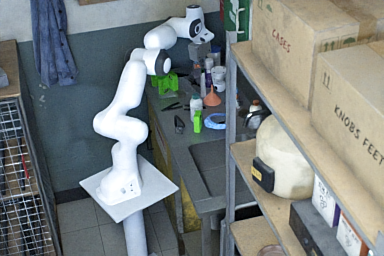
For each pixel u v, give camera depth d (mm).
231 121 1992
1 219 3572
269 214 1755
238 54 1749
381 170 1163
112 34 3210
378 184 1186
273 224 1727
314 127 1429
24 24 3040
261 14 1625
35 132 3264
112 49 3263
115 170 2579
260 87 1600
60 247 3364
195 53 2956
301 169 1701
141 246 2873
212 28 3360
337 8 1448
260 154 1773
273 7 1540
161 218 3663
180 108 3086
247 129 2908
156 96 3192
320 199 1587
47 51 2962
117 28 3197
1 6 2952
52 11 2893
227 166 2112
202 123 2966
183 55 3412
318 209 1614
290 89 1555
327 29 1363
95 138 3584
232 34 1792
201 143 2840
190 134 2894
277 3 1511
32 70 3204
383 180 1164
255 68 1677
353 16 1406
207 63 3138
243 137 2891
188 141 2847
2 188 2954
